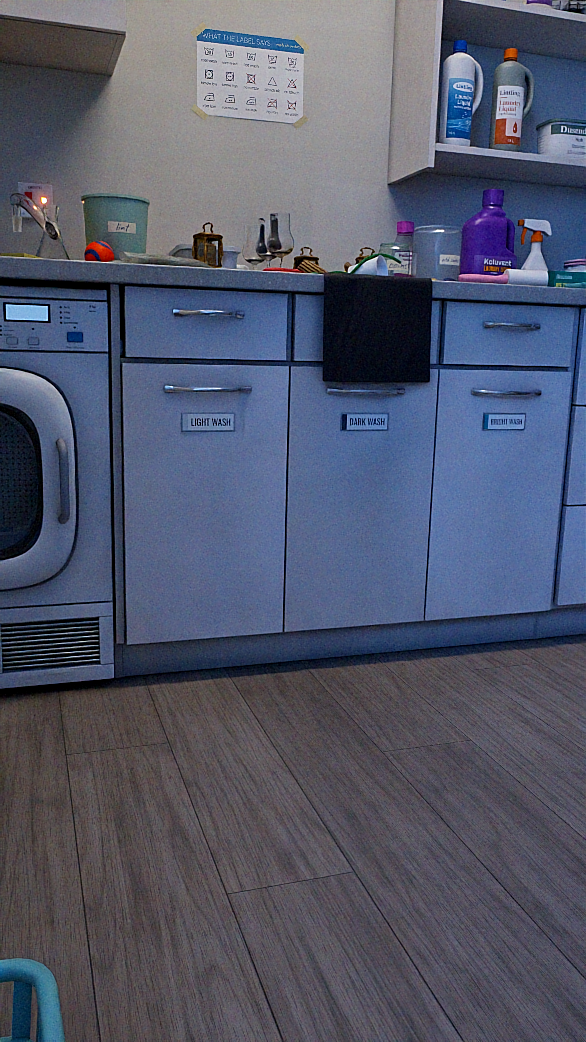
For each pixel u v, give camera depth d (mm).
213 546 1857
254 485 1858
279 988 997
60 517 1688
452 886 1197
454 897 1173
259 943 1072
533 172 2441
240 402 1811
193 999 977
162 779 1474
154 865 1228
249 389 1804
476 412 1990
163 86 2218
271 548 1900
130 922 1105
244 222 2353
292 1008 967
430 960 1049
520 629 2238
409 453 1958
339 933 1094
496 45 2450
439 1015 962
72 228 2219
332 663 2046
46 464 1688
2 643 1779
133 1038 919
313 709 1780
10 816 1346
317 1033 932
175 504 1812
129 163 2230
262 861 1244
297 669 2002
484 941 1086
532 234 2631
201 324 1752
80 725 1677
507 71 2252
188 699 1814
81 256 2240
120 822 1337
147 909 1131
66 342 1691
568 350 2033
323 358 1820
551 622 2265
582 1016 966
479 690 1903
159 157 2250
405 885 1197
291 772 1510
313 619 1968
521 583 2127
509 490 2061
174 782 1465
